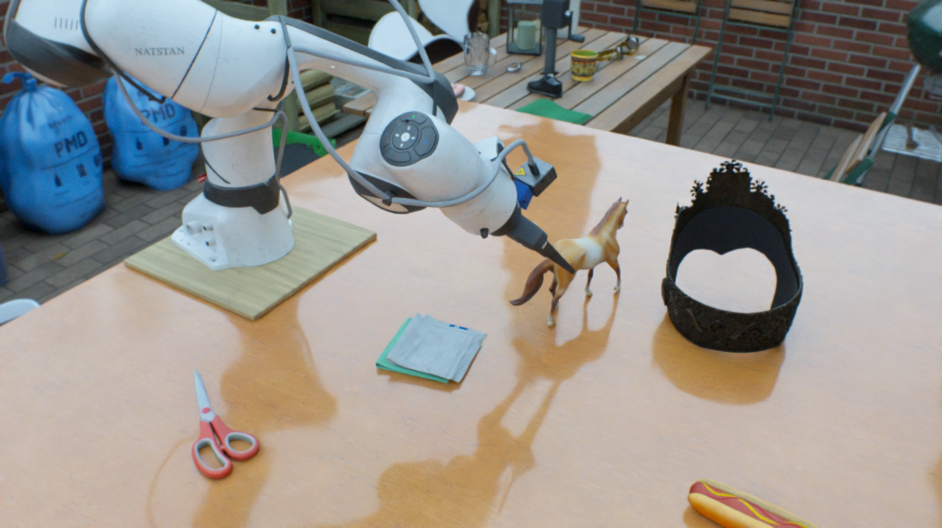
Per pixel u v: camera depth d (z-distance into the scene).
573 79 2.555
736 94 4.458
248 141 1.177
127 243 3.045
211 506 0.852
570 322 1.162
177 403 0.997
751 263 1.316
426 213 1.462
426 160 0.818
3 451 0.917
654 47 2.904
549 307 1.196
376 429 0.961
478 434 0.955
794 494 0.875
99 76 0.837
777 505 0.861
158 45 0.758
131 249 3.005
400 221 1.433
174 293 1.218
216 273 1.250
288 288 1.215
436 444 0.940
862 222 1.451
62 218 3.049
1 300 2.694
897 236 1.405
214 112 0.819
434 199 0.867
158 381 1.034
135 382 1.031
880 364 1.081
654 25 4.536
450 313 1.180
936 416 0.988
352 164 0.912
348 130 4.101
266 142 1.207
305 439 0.944
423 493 0.873
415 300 1.209
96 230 3.136
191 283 1.224
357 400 1.007
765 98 4.378
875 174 3.696
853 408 1.001
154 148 3.315
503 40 2.960
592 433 0.959
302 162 2.586
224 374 1.049
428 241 1.370
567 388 1.032
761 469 0.908
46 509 0.843
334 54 0.842
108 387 1.022
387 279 1.261
